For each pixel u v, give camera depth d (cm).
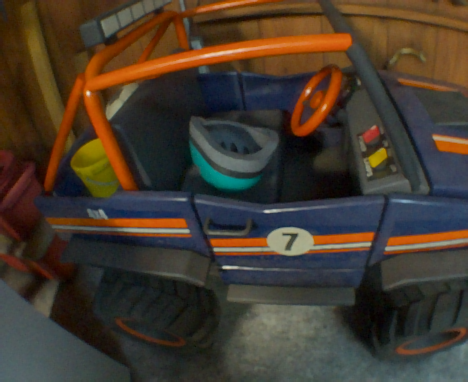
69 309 109.0
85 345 67.5
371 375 75.0
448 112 57.8
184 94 83.6
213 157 60.2
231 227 59.0
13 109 136.0
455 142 52.1
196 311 73.3
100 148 80.0
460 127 54.7
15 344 40.9
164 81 72.4
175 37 110.4
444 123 55.7
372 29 93.7
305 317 95.9
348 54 35.2
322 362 82.7
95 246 71.1
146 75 42.2
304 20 97.7
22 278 123.5
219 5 75.8
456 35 82.9
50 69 119.9
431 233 50.9
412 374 70.6
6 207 91.4
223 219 57.7
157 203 57.3
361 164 54.9
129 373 85.8
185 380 84.7
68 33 111.0
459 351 69.6
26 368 40.7
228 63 116.2
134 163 61.1
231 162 59.4
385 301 68.2
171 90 76.0
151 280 72.4
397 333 58.9
